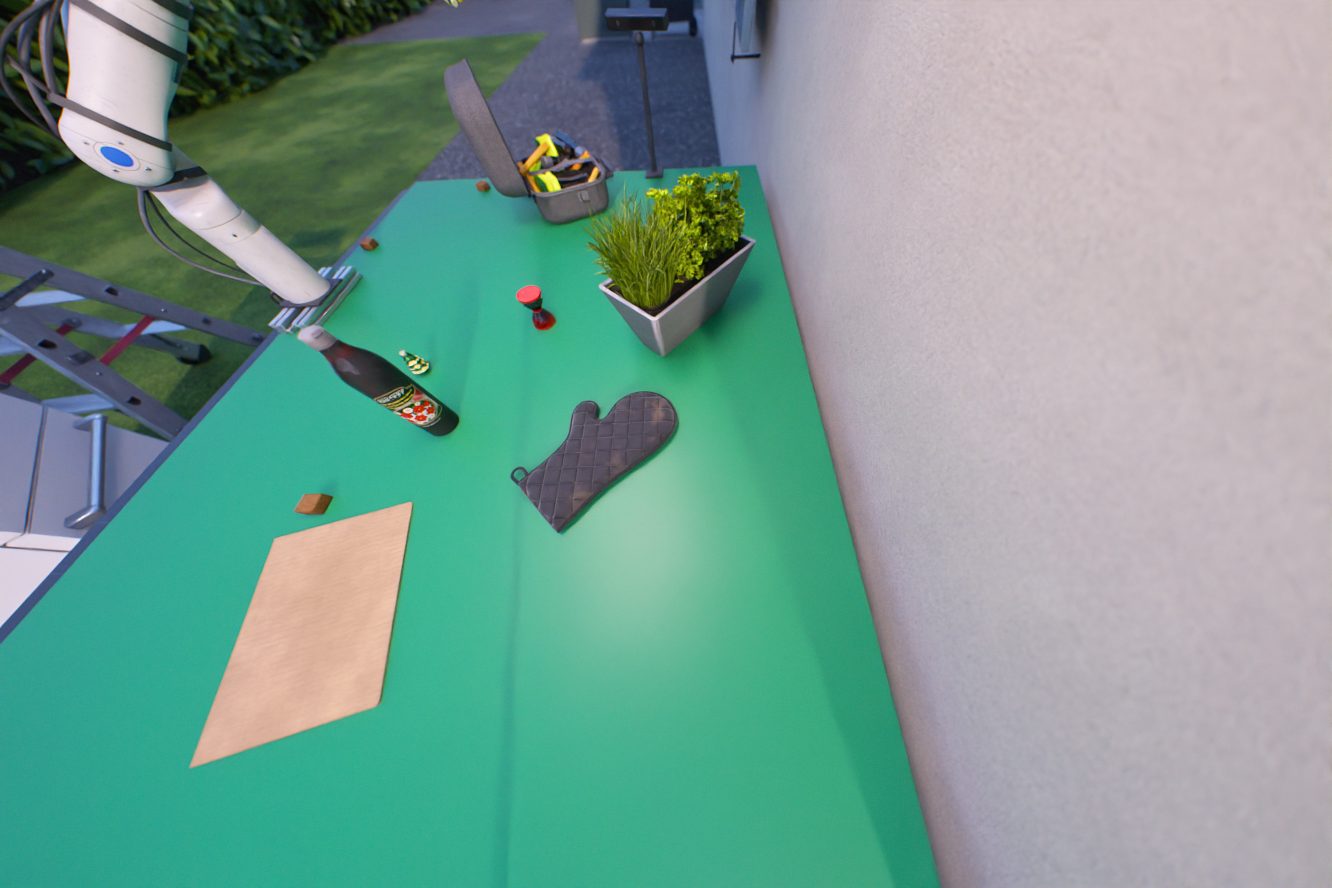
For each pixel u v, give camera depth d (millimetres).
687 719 378
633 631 425
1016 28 268
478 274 842
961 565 342
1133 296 202
